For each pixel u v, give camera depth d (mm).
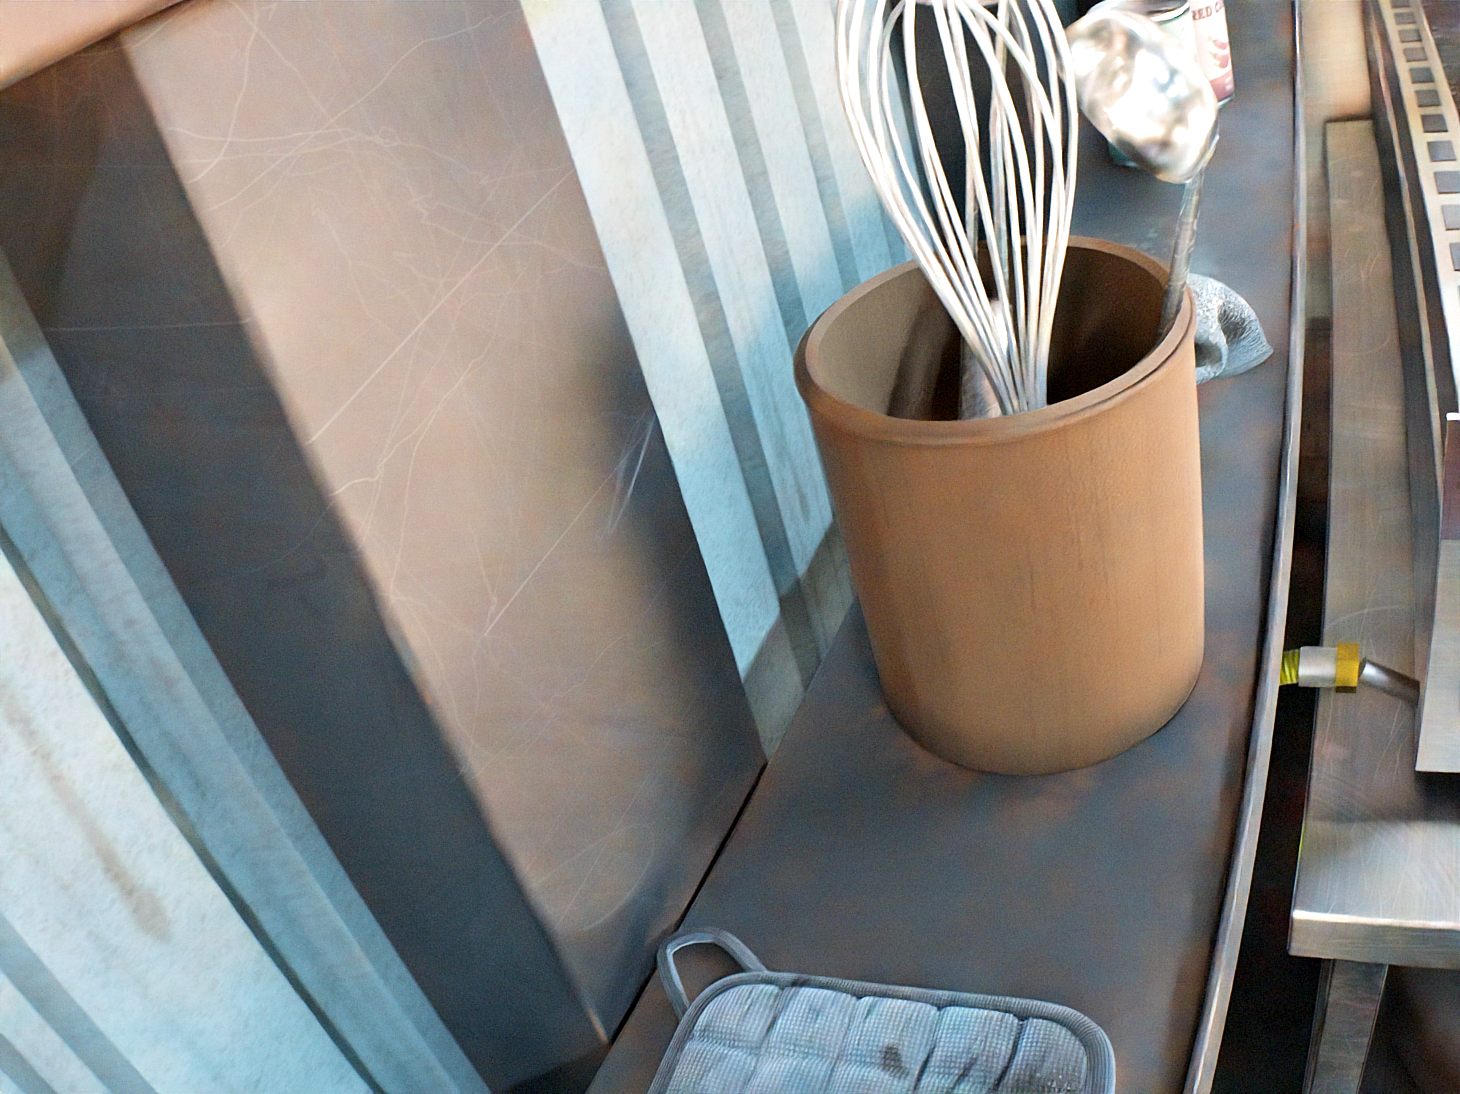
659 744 421
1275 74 929
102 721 339
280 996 391
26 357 321
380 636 317
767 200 704
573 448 379
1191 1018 325
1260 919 1355
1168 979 339
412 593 319
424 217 323
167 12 253
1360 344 1118
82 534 342
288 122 282
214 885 371
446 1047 462
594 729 388
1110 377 456
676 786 431
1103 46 327
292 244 284
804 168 739
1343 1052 725
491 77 345
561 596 373
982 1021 339
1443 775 689
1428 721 654
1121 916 366
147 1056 344
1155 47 326
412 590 319
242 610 346
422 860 379
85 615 349
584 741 383
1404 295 953
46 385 326
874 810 442
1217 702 426
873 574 424
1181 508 387
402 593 315
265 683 363
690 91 624
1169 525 384
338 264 297
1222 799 389
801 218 734
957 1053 333
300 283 286
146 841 350
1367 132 1513
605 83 558
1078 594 382
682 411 615
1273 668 430
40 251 300
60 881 324
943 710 430
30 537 334
